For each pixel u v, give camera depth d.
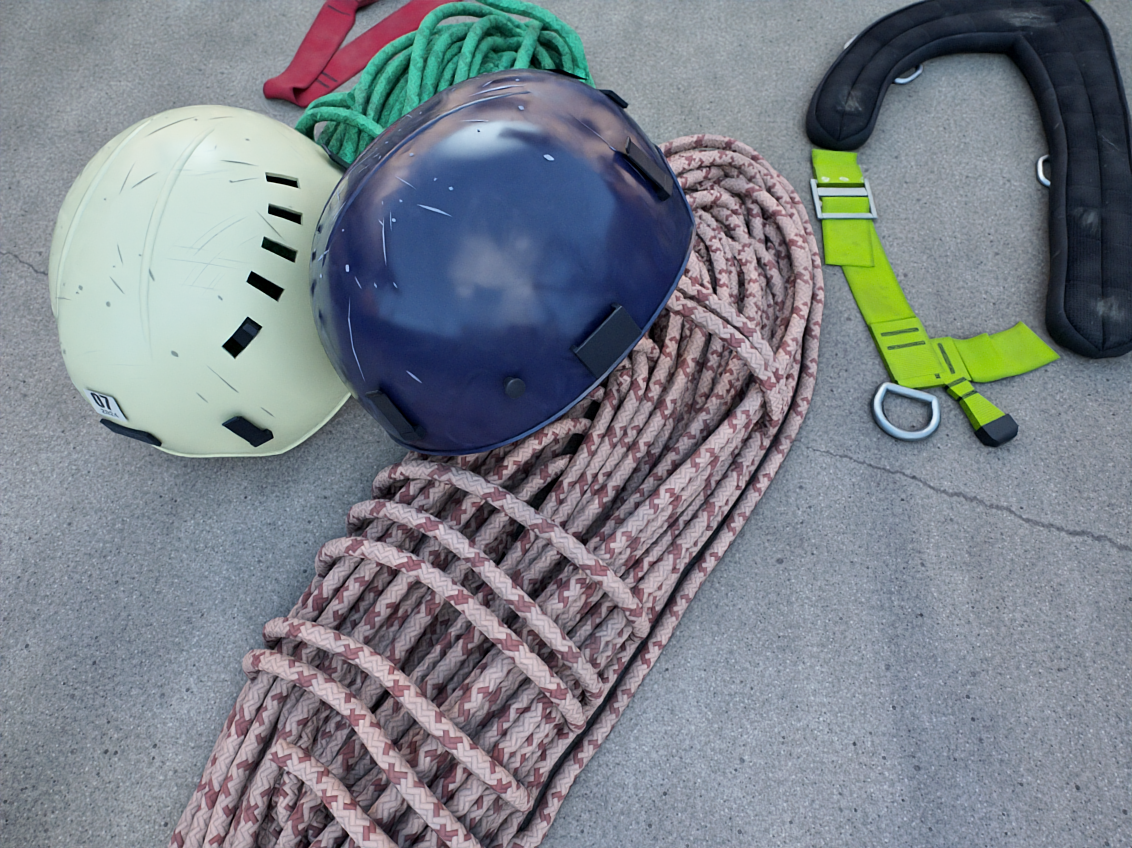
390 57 0.699
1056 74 0.717
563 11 0.815
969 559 0.516
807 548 0.522
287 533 0.532
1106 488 0.540
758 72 0.762
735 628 0.496
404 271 0.379
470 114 0.389
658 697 0.476
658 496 0.469
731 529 0.517
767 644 0.491
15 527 0.537
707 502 0.507
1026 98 0.737
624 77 0.762
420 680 0.445
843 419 0.570
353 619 0.465
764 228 0.641
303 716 0.429
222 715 0.474
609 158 0.407
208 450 0.511
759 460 0.545
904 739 0.462
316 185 0.491
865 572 0.513
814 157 0.695
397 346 0.396
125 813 0.449
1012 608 0.500
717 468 0.519
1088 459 0.551
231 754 0.431
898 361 0.587
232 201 0.443
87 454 0.564
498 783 0.390
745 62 0.770
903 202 0.675
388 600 0.459
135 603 0.509
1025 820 0.441
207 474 0.555
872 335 0.604
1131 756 0.457
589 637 0.445
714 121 0.729
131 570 0.521
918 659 0.485
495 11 0.732
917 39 0.744
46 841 0.443
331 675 0.440
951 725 0.466
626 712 0.472
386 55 0.693
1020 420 0.568
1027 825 0.440
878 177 0.690
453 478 0.451
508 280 0.381
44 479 0.555
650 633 0.495
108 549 0.528
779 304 0.605
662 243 0.426
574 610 0.444
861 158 0.702
